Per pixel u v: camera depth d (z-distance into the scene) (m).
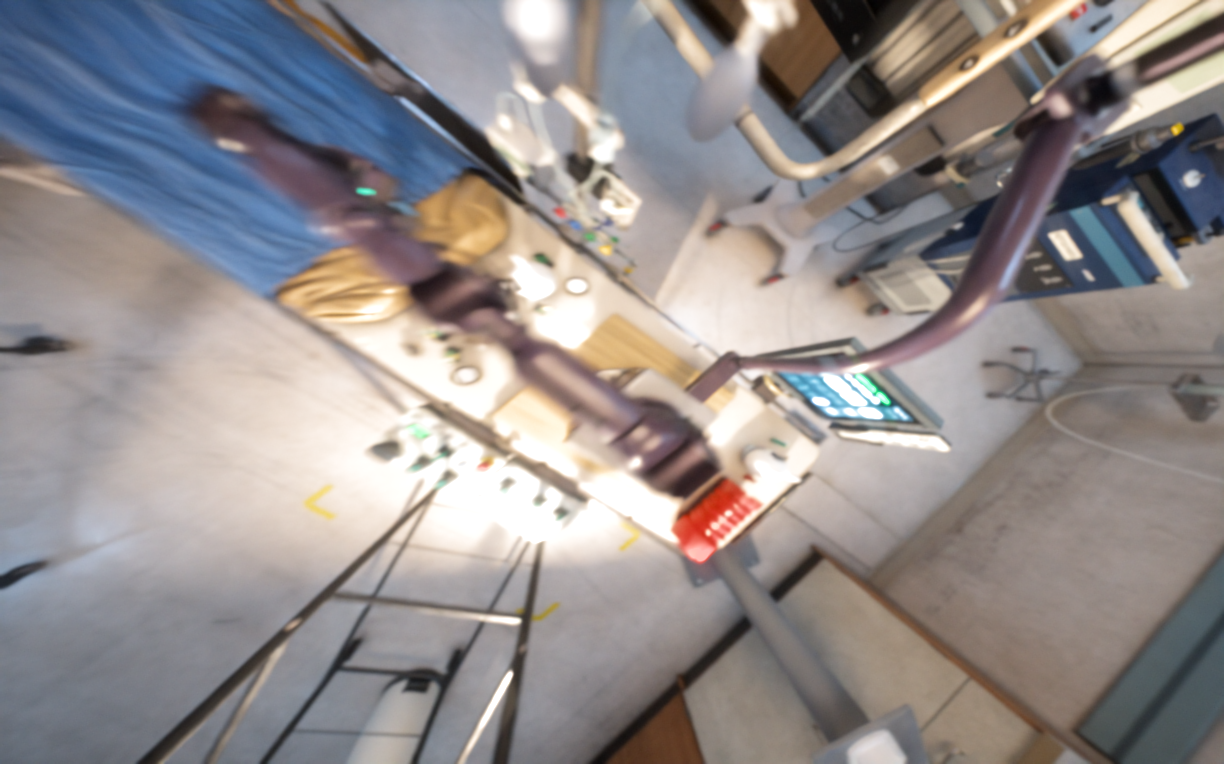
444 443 0.549
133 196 0.388
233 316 1.125
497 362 0.563
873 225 1.643
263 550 1.191
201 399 1.122
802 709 1.186
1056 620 1.260
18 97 0.363
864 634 1.255
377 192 0.352
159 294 1.080
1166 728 0.958
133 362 1.078
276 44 0.405
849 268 1.631
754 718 1.250
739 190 1.481
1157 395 1.660
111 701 1.128
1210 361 1.607
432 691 1.302
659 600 1.538
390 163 0.440
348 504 1.238
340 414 1.212
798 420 0.722
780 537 1.655
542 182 0.531
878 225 1.649
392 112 0.436
